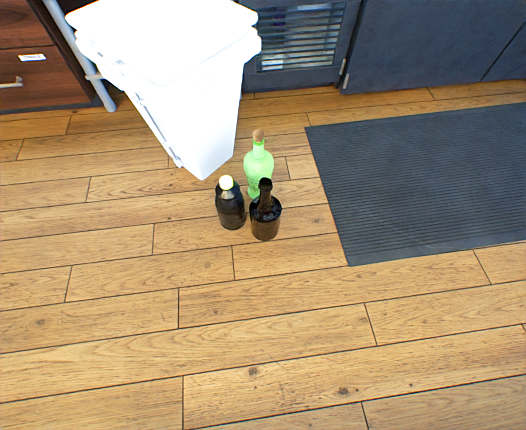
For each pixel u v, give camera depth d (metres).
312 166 1.065
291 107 1.227
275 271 0.862
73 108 1.221
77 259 0.883
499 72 1.214
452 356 0.746
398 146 1.106
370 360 0.742
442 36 1.035
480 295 0.825
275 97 1.262
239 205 0.815
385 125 1.164
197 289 0.836
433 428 0.670
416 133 1.142
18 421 0.679
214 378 0.722
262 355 0.749
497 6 0.966
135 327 0.784
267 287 0.838
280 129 1.161
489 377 0.722
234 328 0.782
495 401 0.697
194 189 1.014
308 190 1.011
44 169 1.060
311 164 1.069
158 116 0.785
